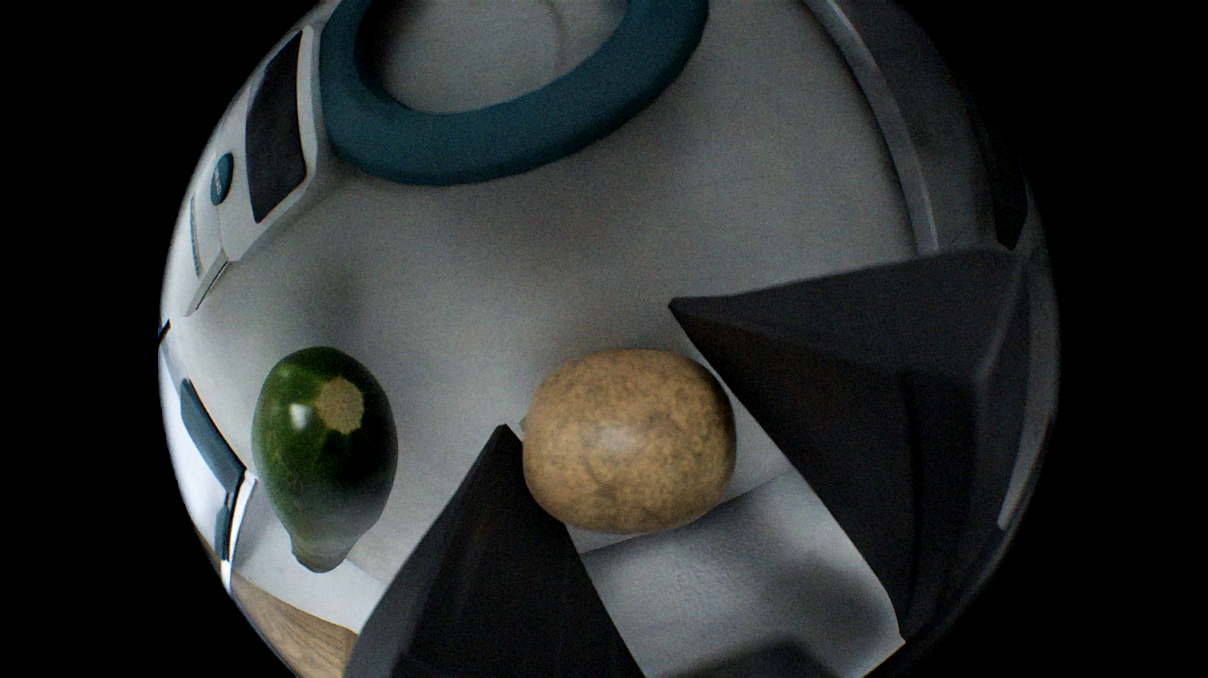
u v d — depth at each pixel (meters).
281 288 0.079
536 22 0.056
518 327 0.097
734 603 0.121
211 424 0.487
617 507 0.066
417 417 0.109
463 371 0.102
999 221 0.067
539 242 0.086
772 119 0.073
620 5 0.055
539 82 0.065
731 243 0.090
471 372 0.102
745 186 0.082
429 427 0.112
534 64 0.063
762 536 0.141
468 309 0.092
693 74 0.067
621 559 0.166
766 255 0.092
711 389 0.077
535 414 0.079
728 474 0.071
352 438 0.061
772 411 0.061
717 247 0.090
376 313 0.089
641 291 0.095
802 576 0.115
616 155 0.077
